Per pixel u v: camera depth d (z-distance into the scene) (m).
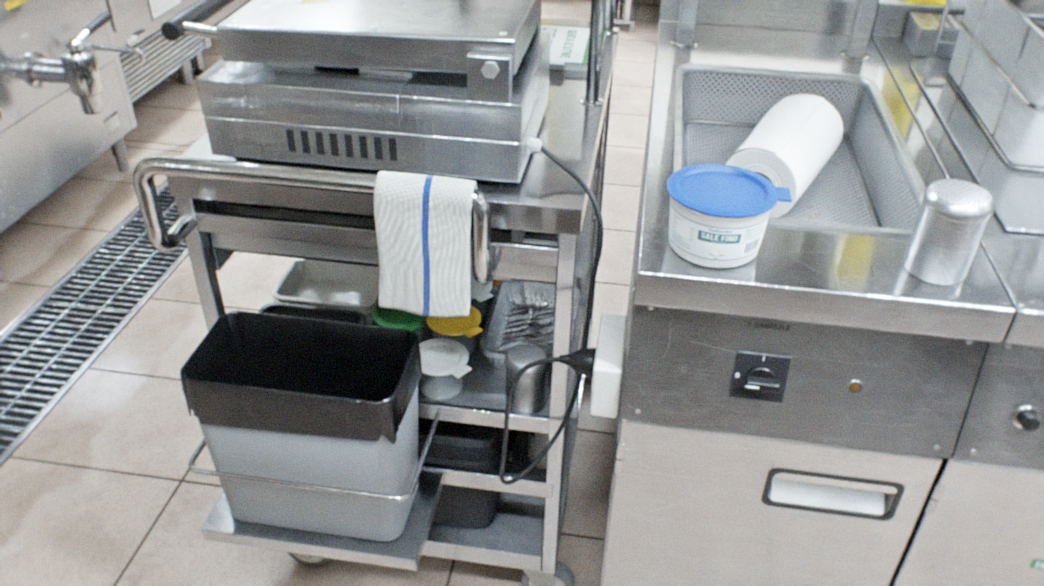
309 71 1.139
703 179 0.974
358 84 1.106
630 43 4.223
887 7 1.586
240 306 2.390
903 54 1.534
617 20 4.333
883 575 1.180
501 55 1.037
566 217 1.107
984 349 0.965
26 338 2.281
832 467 1.081
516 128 1.079
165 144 3.212
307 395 1.126
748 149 1.180
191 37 3.516
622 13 4.611
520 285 1.598
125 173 3.018
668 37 1.586
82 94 2.439
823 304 0.932
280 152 1.153
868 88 1.401
